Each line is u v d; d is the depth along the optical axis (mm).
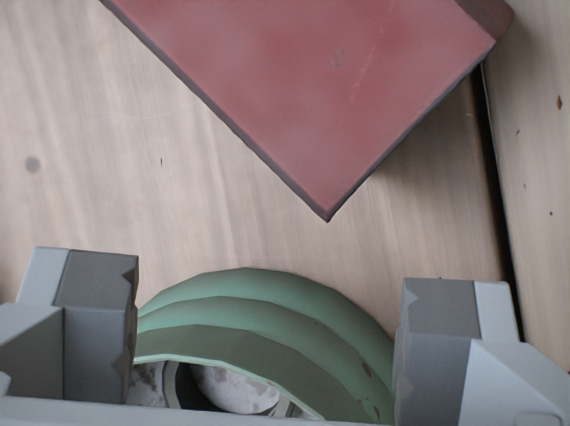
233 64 309
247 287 356
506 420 200
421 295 213
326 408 310
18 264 386
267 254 372
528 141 353
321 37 304
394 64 303
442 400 210
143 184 374
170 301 355
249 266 373
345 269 369
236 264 374
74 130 375
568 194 354
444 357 207
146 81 368
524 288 361
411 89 303
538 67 349
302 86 307
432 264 364
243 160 368
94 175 376
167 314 341
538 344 363
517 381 197
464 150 356
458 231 361
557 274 358
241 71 309
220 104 311
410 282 216
